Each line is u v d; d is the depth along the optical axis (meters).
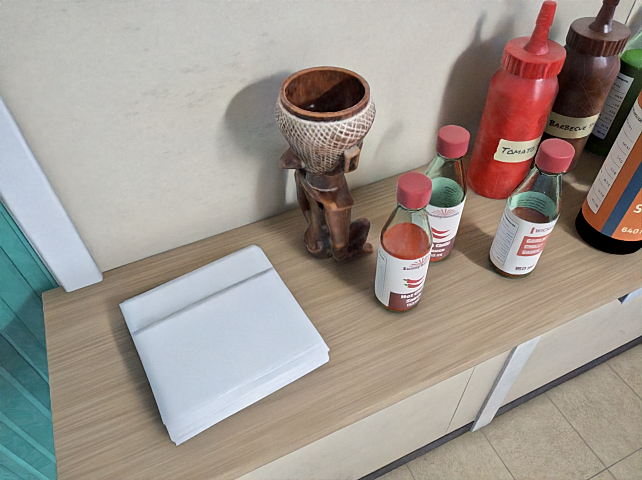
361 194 0.604
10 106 0.382
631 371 1.860
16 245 0.487
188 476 0.386
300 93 0.432
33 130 0.401
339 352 0.456
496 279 0.509
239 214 0.562
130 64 0.398
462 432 1.698
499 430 1.725
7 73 0.365
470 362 0.450
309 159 0.414
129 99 0.417
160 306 0.467
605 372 1.861
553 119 0.564
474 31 0.526
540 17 0.456
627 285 0.499
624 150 0.457
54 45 0.366
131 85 0.410
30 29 0.352
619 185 0.473
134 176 0.470
